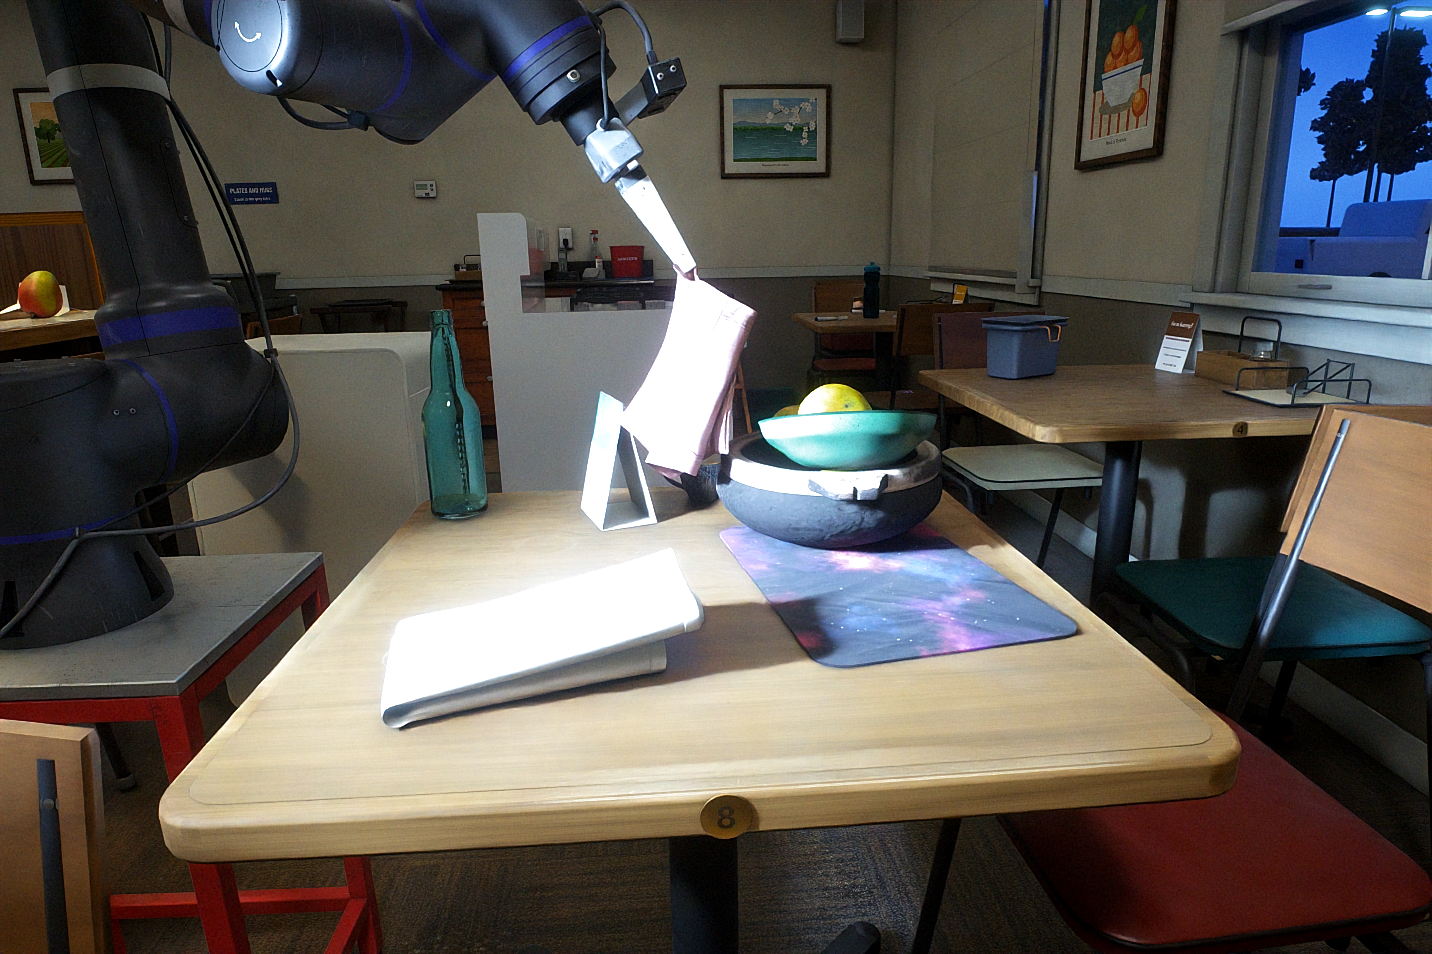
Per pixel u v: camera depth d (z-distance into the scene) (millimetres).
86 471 893
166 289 1007
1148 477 2601
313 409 1840
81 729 383
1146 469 2611
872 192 5244
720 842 890
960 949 1320
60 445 868
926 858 1522
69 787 375
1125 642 693
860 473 827
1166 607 1463
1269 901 790
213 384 1033
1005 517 3424
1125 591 1616
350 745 565
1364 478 1015
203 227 4998
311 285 5125
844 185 5220
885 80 5080
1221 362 1954
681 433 854
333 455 1867
